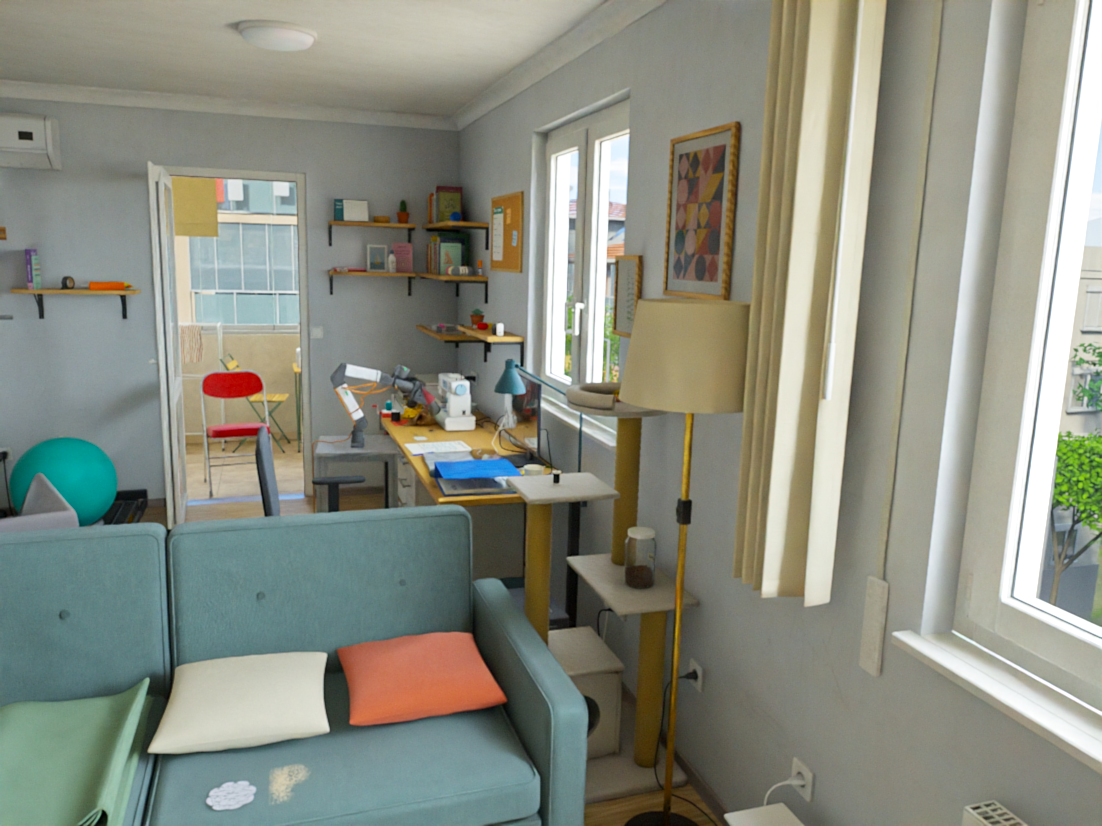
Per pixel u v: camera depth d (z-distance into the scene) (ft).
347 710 7.686
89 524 15.575
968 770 5.400
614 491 8.966
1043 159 4.972
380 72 14.210
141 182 16.988
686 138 8.558
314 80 15.020
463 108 17.253
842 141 5.687
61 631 7.716
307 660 7.831
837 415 5.953
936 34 5.439
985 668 5.311
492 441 14.277
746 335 6.805
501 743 7.219
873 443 6.159
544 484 9.168
